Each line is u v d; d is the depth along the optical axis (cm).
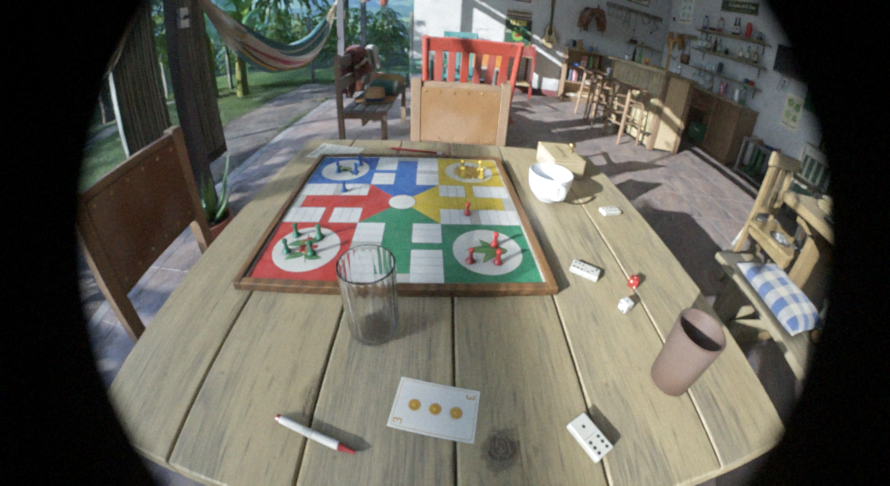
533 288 45.2
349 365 34.6
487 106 124.7
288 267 45.7
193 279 42.2
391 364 35.3
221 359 32.3
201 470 21.5
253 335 36.0
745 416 28.2
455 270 48.1
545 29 544.8
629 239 60.0
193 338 33.8
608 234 60.9
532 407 31.8
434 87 120.6
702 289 162.7
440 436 28.8
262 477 22.9
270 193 65.8
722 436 26.7
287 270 45.1
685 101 351.2
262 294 41.9
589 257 54.4
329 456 25.9
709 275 174.0
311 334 37.5
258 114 411.8
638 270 52.0
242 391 29.6
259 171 252.7
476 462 26.8
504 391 33.4
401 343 37.8
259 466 23.6
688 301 45.8
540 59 584.1
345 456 26.2
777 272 90.2
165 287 134.3
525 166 86.1
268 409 28.6
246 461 23.7
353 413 29.9
